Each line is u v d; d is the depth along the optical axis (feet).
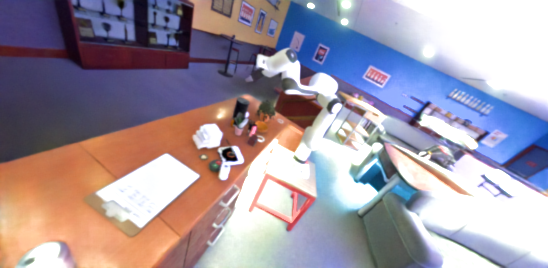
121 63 9.952
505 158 23.965
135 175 2.166
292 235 4.992
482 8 10.360
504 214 5.412
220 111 4.378
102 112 7.009
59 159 1.962
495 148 24.037
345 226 6.163
